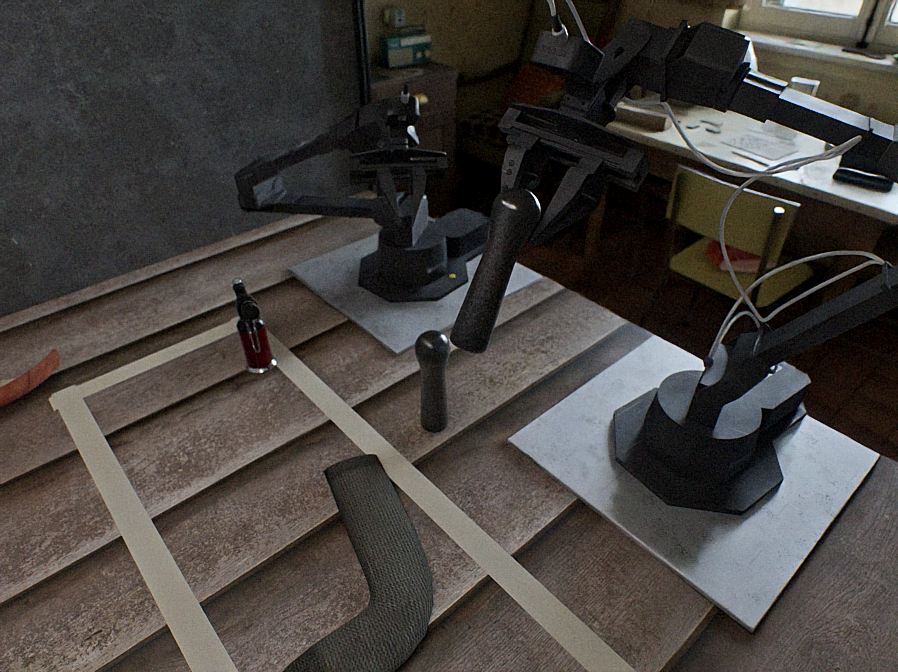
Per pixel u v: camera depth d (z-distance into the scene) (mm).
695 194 1733
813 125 508
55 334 1009
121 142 1049
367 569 647
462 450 798
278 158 1053
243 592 641
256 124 1198
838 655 581
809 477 745
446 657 586
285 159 1050
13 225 997
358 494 717
